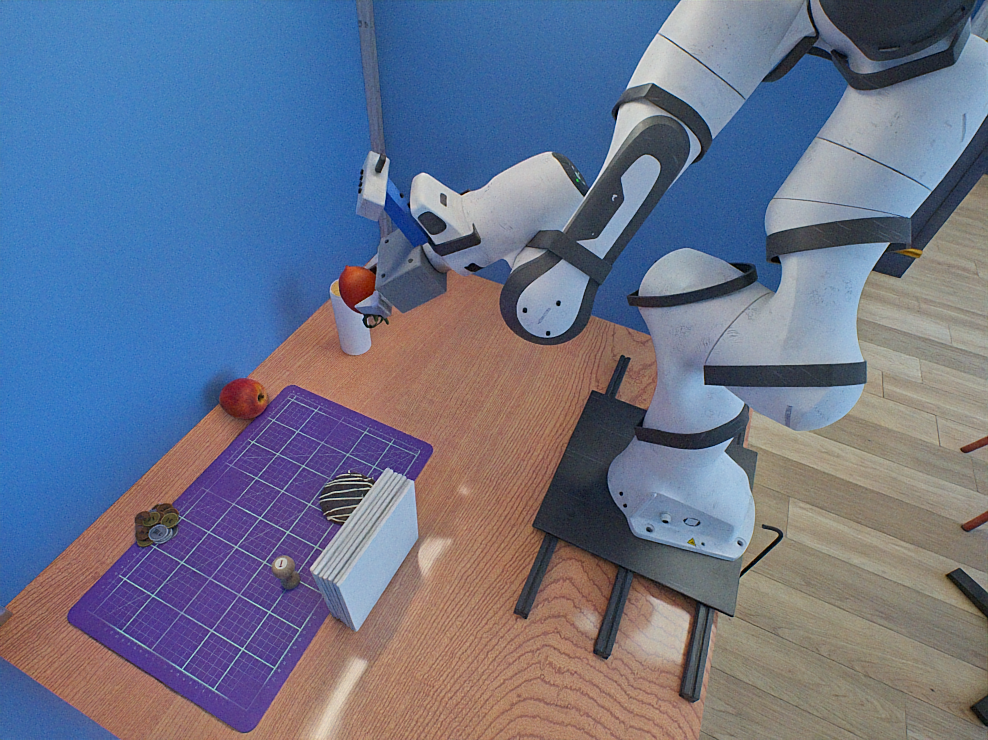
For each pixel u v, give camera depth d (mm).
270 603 716
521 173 592
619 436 904
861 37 418
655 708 665
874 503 1796
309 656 680
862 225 468
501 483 861
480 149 990
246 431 892
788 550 1665
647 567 757
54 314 620
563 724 648
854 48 449
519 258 620
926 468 1904
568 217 606
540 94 877
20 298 581
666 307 595
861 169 458
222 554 755
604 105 846
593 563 783
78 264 625
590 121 872
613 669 691
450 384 991
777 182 814
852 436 1979
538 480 869
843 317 505
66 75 546
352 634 700
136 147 638
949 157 447
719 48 478
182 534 770
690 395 643
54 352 636
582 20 780
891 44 413
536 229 611
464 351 1049
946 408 2100
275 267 937
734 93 503
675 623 734
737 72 489
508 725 644
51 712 521
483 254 635
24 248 567
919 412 2079
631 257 1007
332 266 1094
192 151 708
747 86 504
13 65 503
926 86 427
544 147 935
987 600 1565
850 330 511
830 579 1612
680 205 901
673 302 582
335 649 687
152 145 655
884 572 1637
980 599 1566
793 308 506
